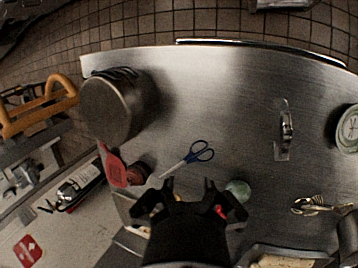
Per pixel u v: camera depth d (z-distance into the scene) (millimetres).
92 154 1328
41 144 1719
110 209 844
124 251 627
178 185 416
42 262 485
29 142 1553
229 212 175
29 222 661
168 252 94
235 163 317
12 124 762
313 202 271
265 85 231
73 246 611
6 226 580
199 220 125
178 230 114
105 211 829
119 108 245
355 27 469
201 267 75
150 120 314
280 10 706
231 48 228
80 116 1981
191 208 177
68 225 713
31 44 1879
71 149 2526
